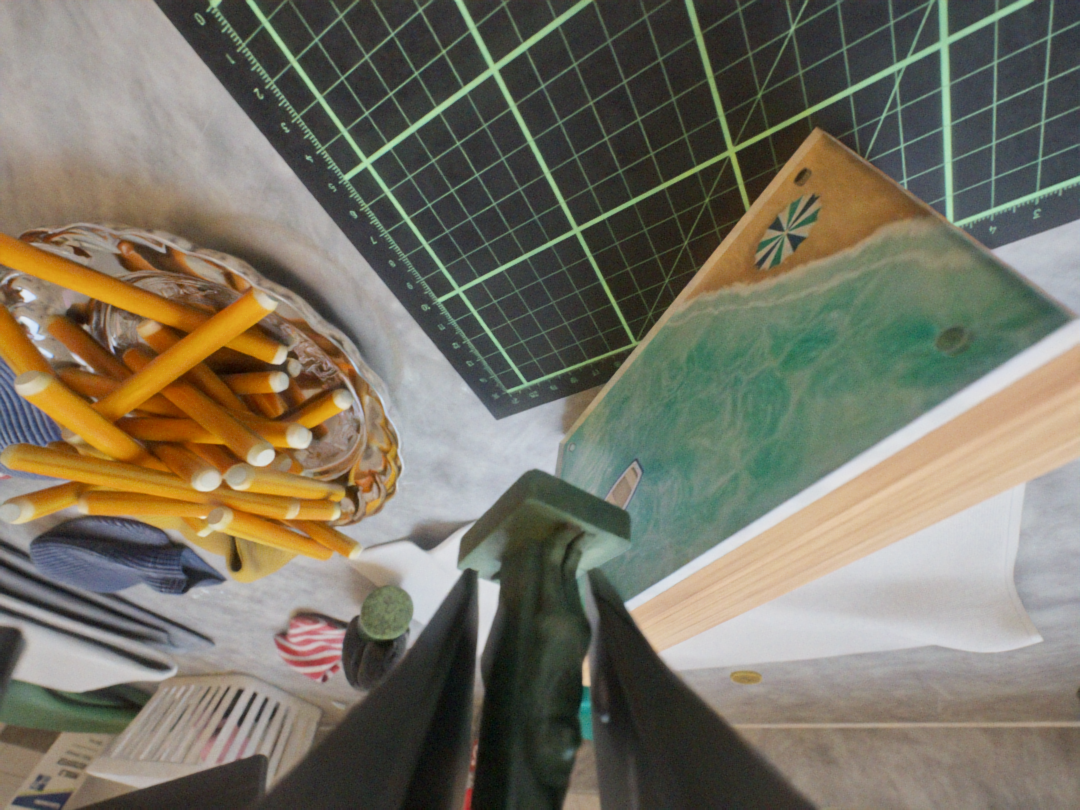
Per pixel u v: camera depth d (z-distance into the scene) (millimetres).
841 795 400
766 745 448
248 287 182
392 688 57
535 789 63
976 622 244
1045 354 57
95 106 151
